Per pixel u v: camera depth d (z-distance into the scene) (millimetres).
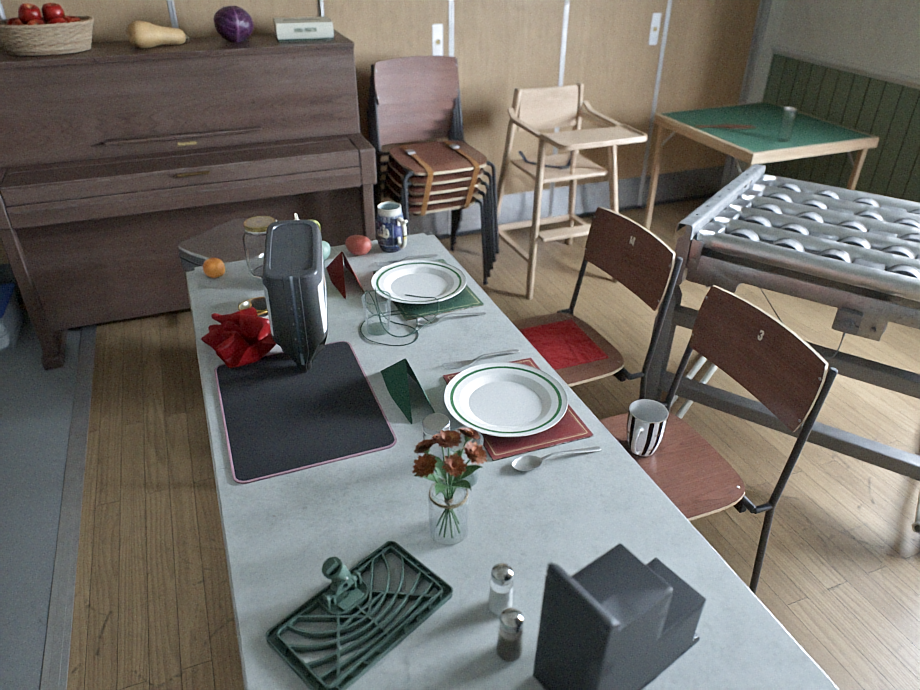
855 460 2456
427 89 3269
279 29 2860
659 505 1252
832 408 2707
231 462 1333
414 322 1786
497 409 1466
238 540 1176
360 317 1805
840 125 3546
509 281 3588
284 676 971
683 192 4495
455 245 3956
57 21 2593
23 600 1943
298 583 1103
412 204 3175
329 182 2915
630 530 1201
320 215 3236
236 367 1602
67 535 2138
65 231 2866
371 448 1370
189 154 2825
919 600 1965
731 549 2114
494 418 1440
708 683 967
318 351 1590
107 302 3075
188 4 2979
